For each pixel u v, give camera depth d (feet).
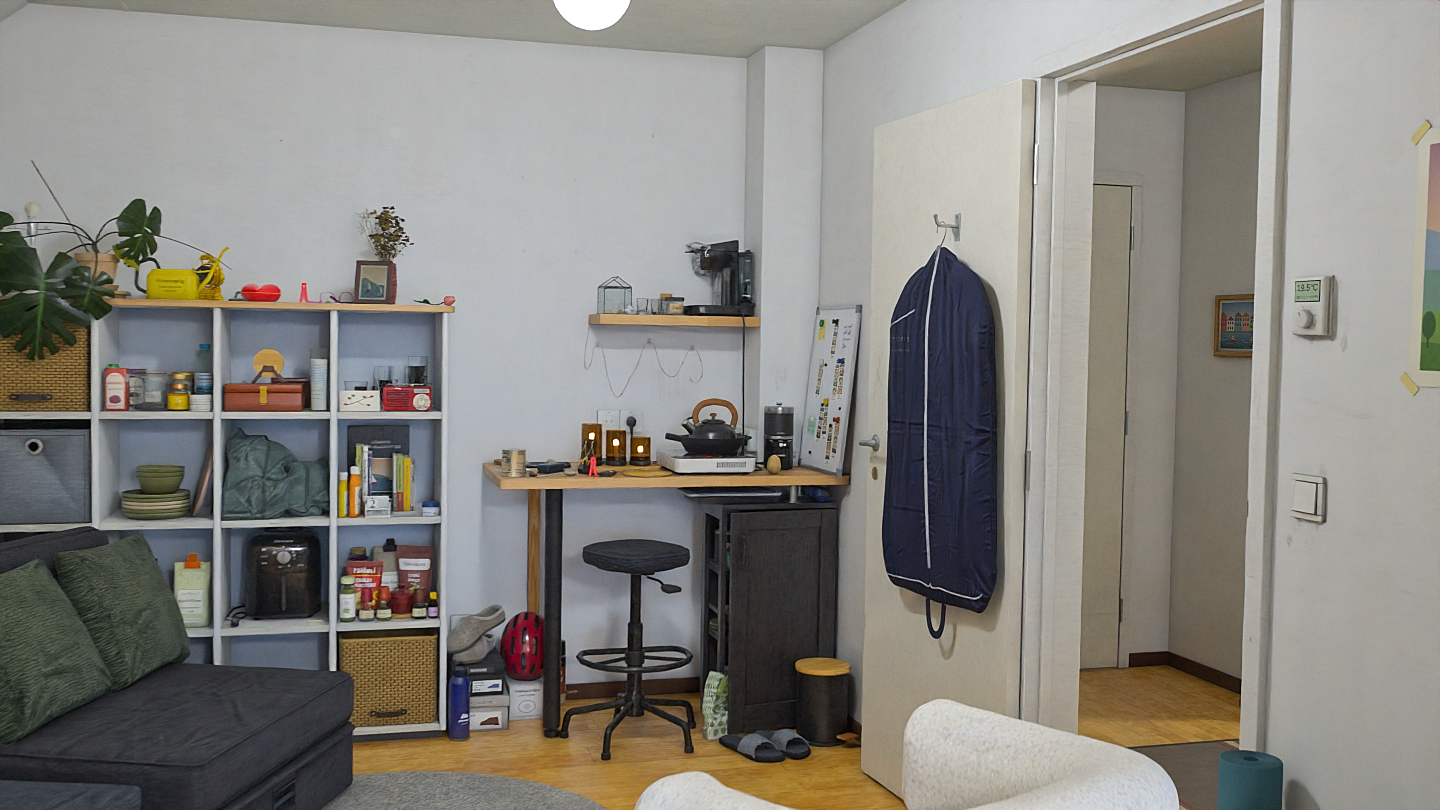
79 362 13.573
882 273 13.361
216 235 15.105
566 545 16.364
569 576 16.391
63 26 14.580
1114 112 18.148
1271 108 8.197
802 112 16.110
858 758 14.293
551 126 16.078
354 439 15.401
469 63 15.780
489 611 15.713
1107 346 18.210
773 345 16.146
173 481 14.128
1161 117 18.350
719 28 15.126
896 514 12.383
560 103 16.095
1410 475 7.195
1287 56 8.146
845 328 15.258
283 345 15.294
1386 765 7.353
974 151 11.667
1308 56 7.976
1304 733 7.986
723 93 16.641
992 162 11.385
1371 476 7.470
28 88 14.514
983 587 11.203
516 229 16.020
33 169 14.564
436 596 14.771
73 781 10.176
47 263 14.645
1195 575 18.169
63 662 11.057
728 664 14.937
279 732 11.263
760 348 16.108
